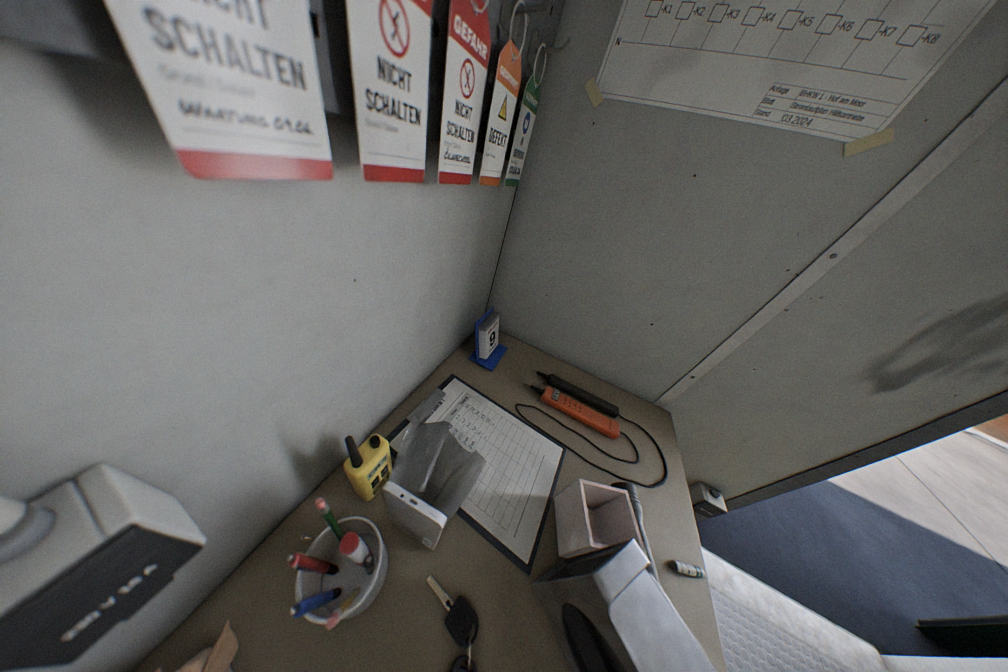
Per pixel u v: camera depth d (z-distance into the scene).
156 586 0.140
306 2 0.109
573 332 0.667
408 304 0.365
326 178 0.154
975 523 1.382
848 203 0.338
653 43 0.352
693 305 0.499
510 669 0.256
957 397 0.372
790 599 0.919
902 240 0.328
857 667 0.781
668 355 0.574
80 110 0.089
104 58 0.079
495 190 0.458
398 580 0.295
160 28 0.080
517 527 0.361
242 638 0.236
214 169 0.108
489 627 0.278
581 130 0.446
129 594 0.127
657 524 0.406
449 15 0.178
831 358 0.431
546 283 0.634
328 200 0.194
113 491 0.127
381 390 0.406
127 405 0.139
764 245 0.404
